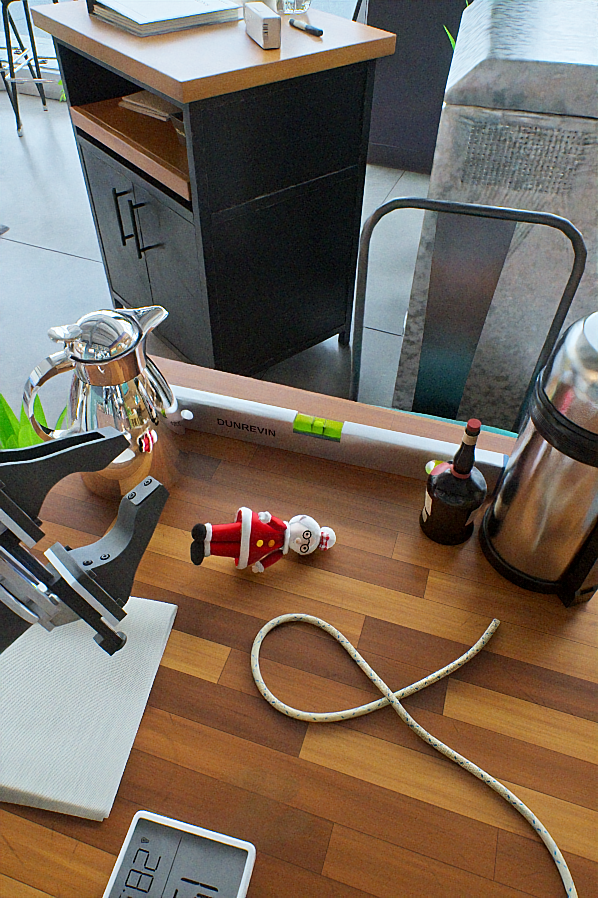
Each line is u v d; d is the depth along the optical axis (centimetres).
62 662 59.8
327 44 145.9
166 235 169.9
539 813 52.0
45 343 216.5
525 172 135.3
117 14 152.4
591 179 133.3
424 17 273.5
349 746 55.4
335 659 60.9
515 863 49.6
